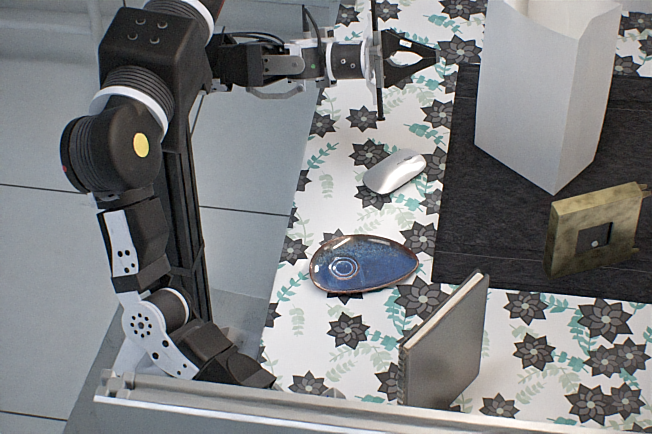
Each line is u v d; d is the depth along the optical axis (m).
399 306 2.313
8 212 3.437
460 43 2.691
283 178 3.494
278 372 2.236
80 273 3.319
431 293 2.328
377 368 2.238
